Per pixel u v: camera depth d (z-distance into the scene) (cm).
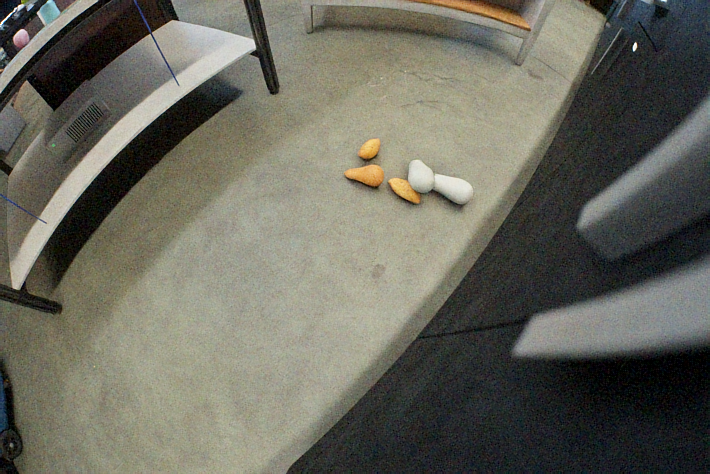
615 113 25.1
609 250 12.4
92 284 73.9
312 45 111.9
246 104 97.6
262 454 60.1
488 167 87.6
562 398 9.7
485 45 117.5
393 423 27.3
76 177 61.7
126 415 60.7
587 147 32.0
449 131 92.5
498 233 63.2
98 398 61.4
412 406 27.1
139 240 79.1
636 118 17.3
